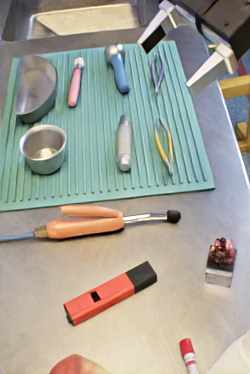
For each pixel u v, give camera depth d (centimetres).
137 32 117.2
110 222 76.6
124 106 97.4
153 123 94.1
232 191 82.6
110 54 103.8
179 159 87.5
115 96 99.6
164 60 107.9
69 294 71.6
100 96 100.5
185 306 69.2
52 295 71.6
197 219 79.2
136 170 86.4
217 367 42.2
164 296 70.5
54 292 71.9
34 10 165.2
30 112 92.9
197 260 74.2
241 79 195.9
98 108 98.0
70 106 97.4
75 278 73.4
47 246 77.4
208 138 91.3
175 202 81.8
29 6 162.4
